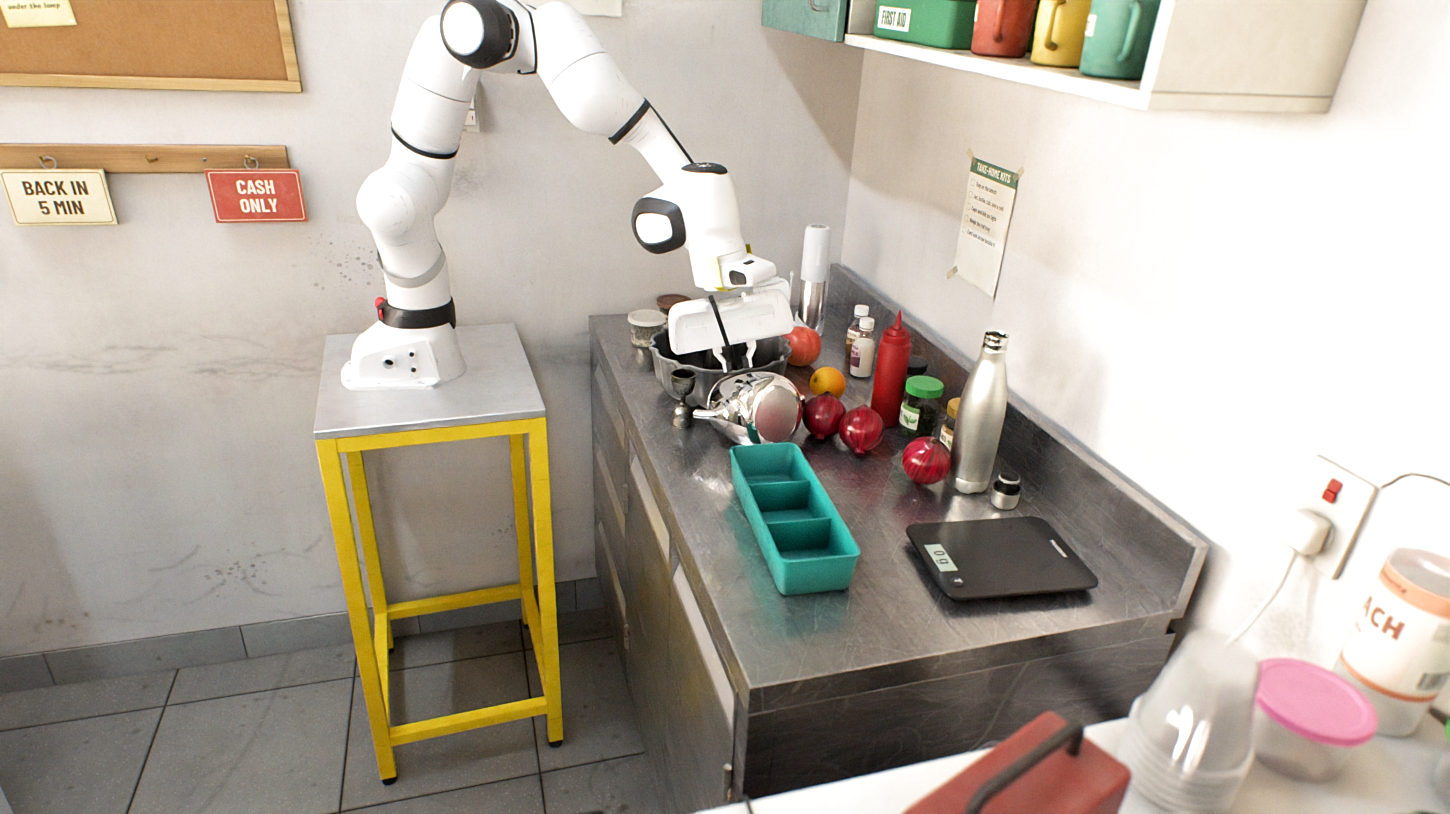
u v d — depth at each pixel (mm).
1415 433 861
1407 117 842
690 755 1324
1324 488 949
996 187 1488
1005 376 1292
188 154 1618
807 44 1872
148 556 1962
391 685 2096
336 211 1751
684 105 1855
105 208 1601
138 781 1820
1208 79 855
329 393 1576
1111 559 1233
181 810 1763
